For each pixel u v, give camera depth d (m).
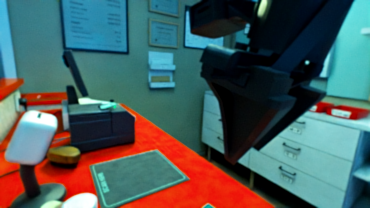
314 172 1.267
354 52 1.390
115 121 0.625
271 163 1.530
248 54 0.115
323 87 1.573
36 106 1.067
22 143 0.317
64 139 0.685
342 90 1.468
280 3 0.119
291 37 0.118
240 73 0.110
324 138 1.202
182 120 2.194
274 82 0.097
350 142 1.093
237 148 0.156
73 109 0.598
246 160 1.742
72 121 0.553
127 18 1.621
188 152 0.626
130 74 1.746
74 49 1.447
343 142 1.121
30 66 1.332
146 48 1.784
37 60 1.348
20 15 1.253
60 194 0.384
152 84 1.828
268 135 0.186
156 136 0.752
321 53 0.122
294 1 0.114
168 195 0.416
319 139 1.226
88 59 1.528
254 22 0.148
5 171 0.478
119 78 1.696
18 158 0.318
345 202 1.151
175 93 2.067
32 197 0.364
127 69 1.721
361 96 1.377
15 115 0.854
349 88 1.431
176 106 2.108
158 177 0.476
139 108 1.861
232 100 0.147
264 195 1.762
